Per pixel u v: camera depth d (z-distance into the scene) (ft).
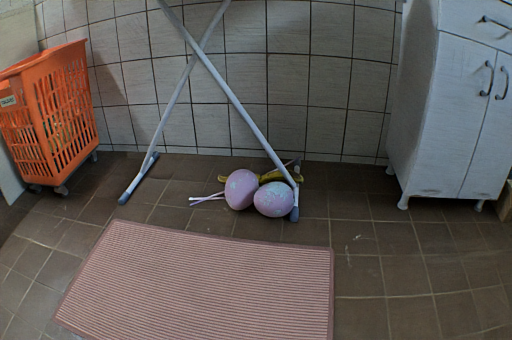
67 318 2.010
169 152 4.378
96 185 3.743
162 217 3.216
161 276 2.521
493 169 2.525
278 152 4.111
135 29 3.327
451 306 2.032
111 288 2.362
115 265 2.596
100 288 2.347
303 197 3.462
